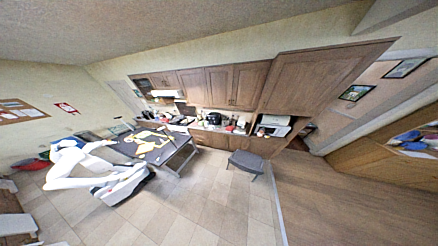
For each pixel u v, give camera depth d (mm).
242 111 1671
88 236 986
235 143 1670
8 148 1696
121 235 983
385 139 1111
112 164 1147
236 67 969
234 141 1632
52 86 1936
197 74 1168
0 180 1435
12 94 1628
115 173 1294
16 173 1778
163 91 1413
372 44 502
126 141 1494
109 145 1455
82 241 956
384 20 564
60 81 2004
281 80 754
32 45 1090
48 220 1120
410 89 916
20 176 1712
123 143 1490
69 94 2139
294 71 686
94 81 2431
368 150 1222
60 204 1270
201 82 1231
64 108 2101
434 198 1161
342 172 1493
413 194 1209
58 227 1060
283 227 986
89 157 945
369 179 1405
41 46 1125
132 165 1419
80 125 2387
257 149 1587
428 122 878
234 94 1201
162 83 1408
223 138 1674
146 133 1702
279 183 1406
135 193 1313
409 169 1071
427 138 991
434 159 907
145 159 1150
